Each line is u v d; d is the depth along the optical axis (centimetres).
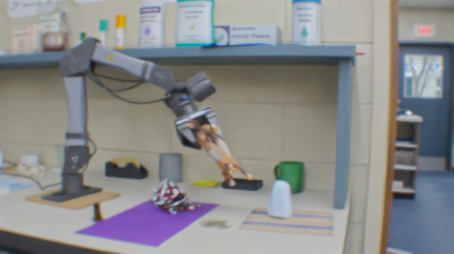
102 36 134.7
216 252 81.6
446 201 451.3
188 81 118.3
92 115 168.0
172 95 118.9
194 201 123.2
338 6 137.6
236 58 124.4
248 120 149.0
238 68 149.1
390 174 156.4
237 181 149.3
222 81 151.1
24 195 121.1
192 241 87.8
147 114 160.6
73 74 114.5
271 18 144.6
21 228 90.0
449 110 657.8
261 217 107.0
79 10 167.7
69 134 115.9
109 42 164.0
